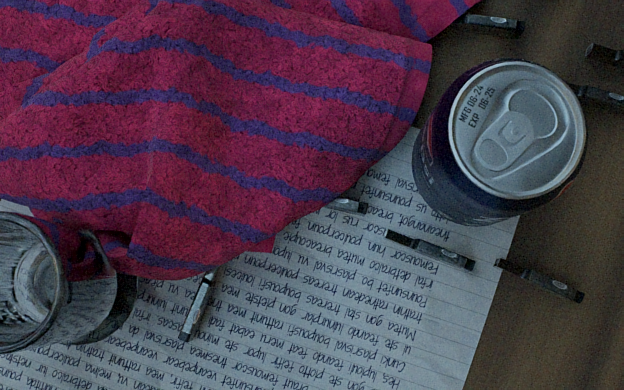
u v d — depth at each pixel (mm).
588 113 519
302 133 476
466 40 522
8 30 477
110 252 452
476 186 398
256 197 474
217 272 505
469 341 510
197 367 509
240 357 509
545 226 514
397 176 516
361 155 487
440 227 514
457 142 398
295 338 510
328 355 509
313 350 509
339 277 512
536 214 515
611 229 514
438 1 501
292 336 510
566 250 513
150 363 509
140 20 454
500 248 513
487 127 399
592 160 517
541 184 397
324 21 487
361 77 481
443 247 513
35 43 474
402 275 512
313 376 508
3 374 508
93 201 449
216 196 465
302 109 477
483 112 399
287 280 512
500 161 398
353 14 502
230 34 473
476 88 400
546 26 522
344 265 513
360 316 511
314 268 512
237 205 470
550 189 393
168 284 512
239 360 509
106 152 455
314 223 514
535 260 513
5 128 452
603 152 517
